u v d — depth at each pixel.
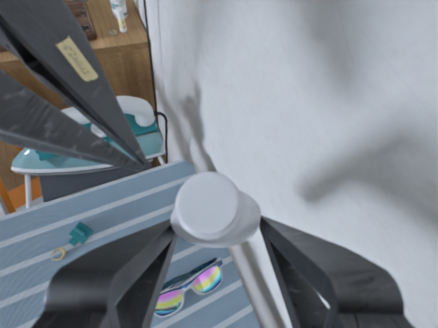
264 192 0.319
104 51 0.661
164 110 0.869
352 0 0.135
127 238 0.097
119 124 0.093
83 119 0.347
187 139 0.661
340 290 0.063
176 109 0.670
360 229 0.184
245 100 0.287
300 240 0.094
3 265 0.354
